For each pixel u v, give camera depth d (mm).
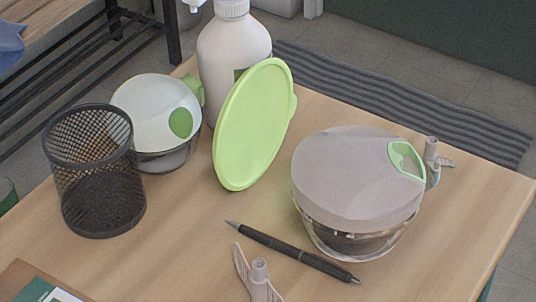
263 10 2776
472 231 719
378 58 2559
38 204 758
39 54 2459
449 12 2452
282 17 2745
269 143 774
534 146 2238
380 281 681
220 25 753
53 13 1999
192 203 754
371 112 2356
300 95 868
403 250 705
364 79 2468
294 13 2735
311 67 2523
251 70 691
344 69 2505
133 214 726
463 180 766
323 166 665
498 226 722
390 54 2574
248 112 716
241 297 673
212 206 751
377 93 2419
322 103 857
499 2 2323
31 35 1936
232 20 744
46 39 2461
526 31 2327
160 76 774
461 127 2297
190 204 754
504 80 2462
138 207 748
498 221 726
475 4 2377
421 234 718
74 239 725
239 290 678
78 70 2558
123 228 723
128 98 745
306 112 847
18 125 2145
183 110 740
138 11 2801
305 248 710
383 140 684
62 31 2510
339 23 2710
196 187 770
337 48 2604
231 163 720
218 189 767
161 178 780
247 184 757
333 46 2613
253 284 642
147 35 2690
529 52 2365
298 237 720
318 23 2713
